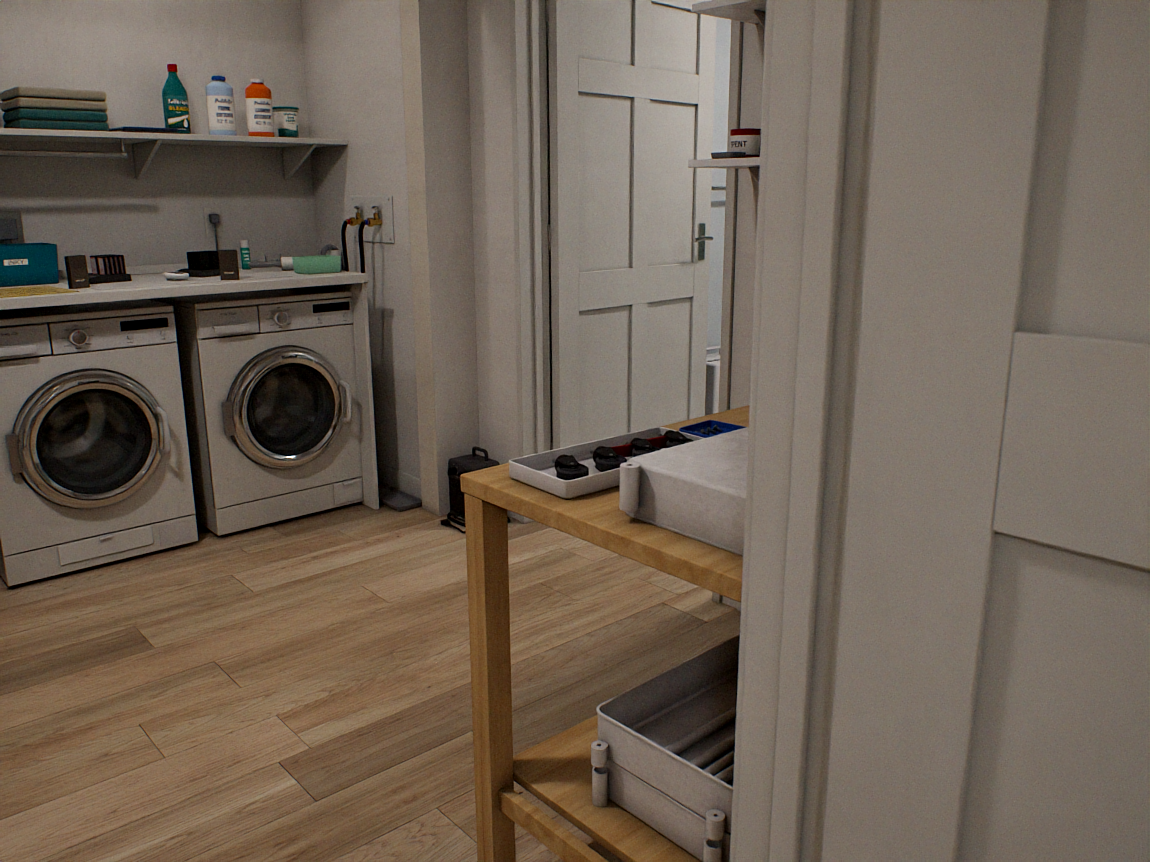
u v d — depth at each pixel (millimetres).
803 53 785
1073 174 617
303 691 2296
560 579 2962
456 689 2304
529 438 3403
